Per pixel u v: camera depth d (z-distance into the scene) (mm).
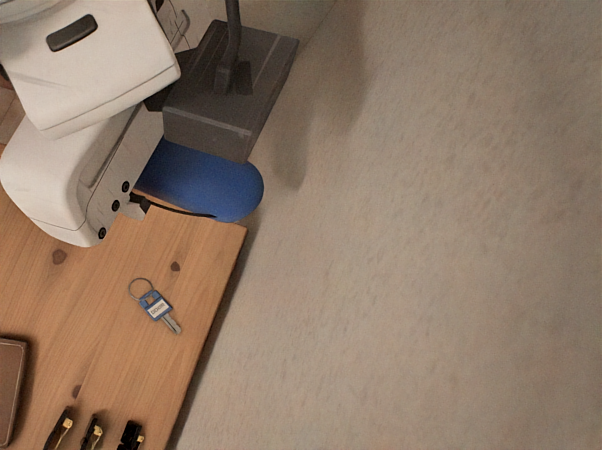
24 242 494
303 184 420
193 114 215
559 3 174
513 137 169
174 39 292
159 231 495
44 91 180
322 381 234
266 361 324
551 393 116
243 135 210
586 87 145
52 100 178
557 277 128
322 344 251
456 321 159
